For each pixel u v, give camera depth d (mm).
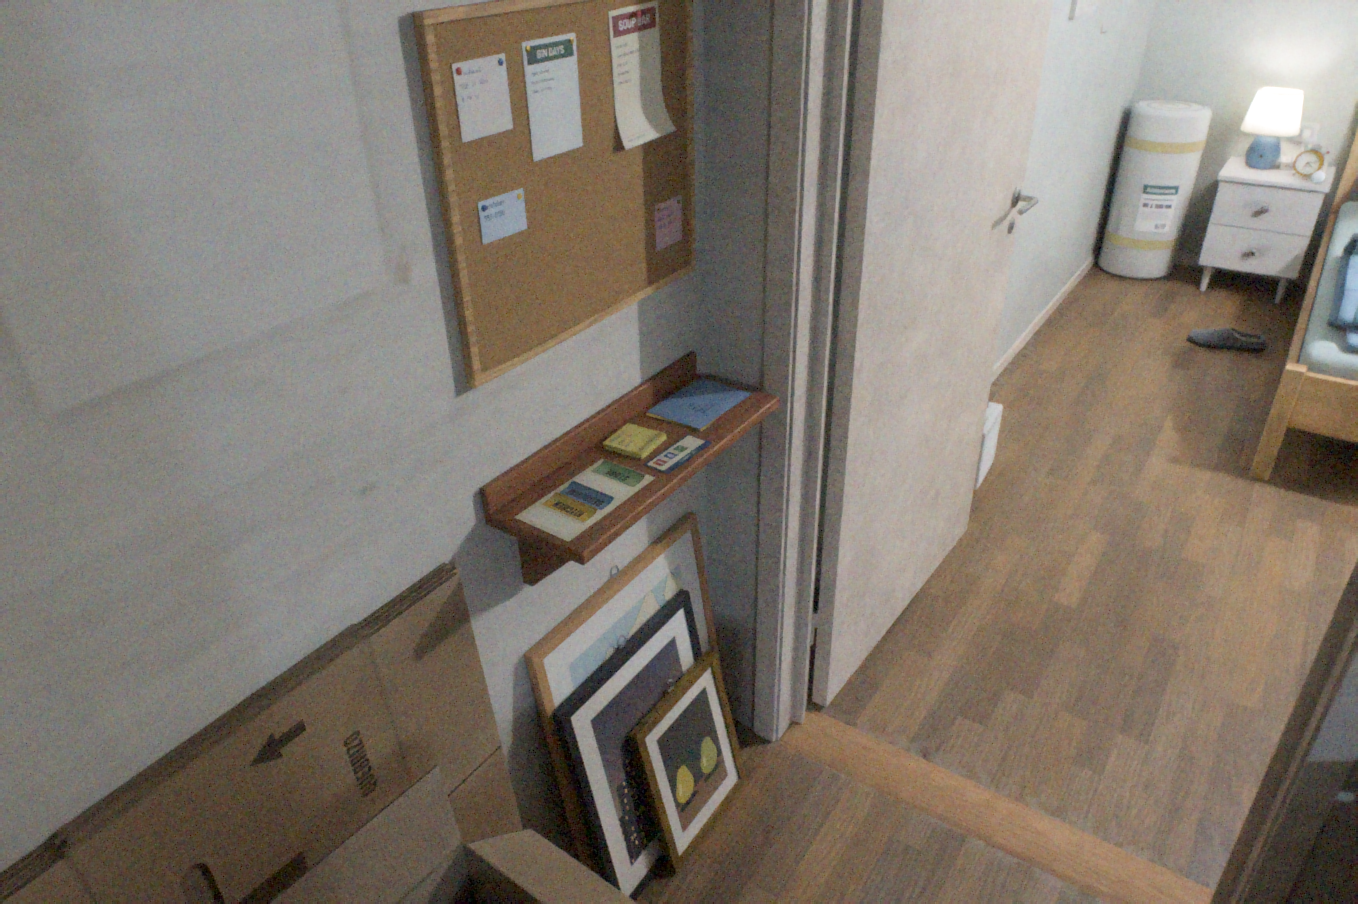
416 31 1063
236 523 1047
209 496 1010
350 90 1019
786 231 1582
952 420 2427
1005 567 2728
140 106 846
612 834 1772
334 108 1008
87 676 951
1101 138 4277
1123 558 2751
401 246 1133
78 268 840
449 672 1347
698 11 1498
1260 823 1650
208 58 885
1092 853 1911
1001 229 2303
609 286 1480
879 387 1944
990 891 1849
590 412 1550
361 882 1138
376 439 1183
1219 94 4449
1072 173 3984
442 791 1217
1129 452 3263
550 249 1340
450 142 1137
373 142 1061
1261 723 2201
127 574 957
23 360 823
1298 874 1558
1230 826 1963
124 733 1002
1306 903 1586
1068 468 3183
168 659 1022
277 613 1128
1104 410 3527
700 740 1942
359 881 1135
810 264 1641
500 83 1176
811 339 1731
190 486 988
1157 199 4458
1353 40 4090
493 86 1168
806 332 1704
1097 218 4710
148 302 900
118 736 997
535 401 1424
